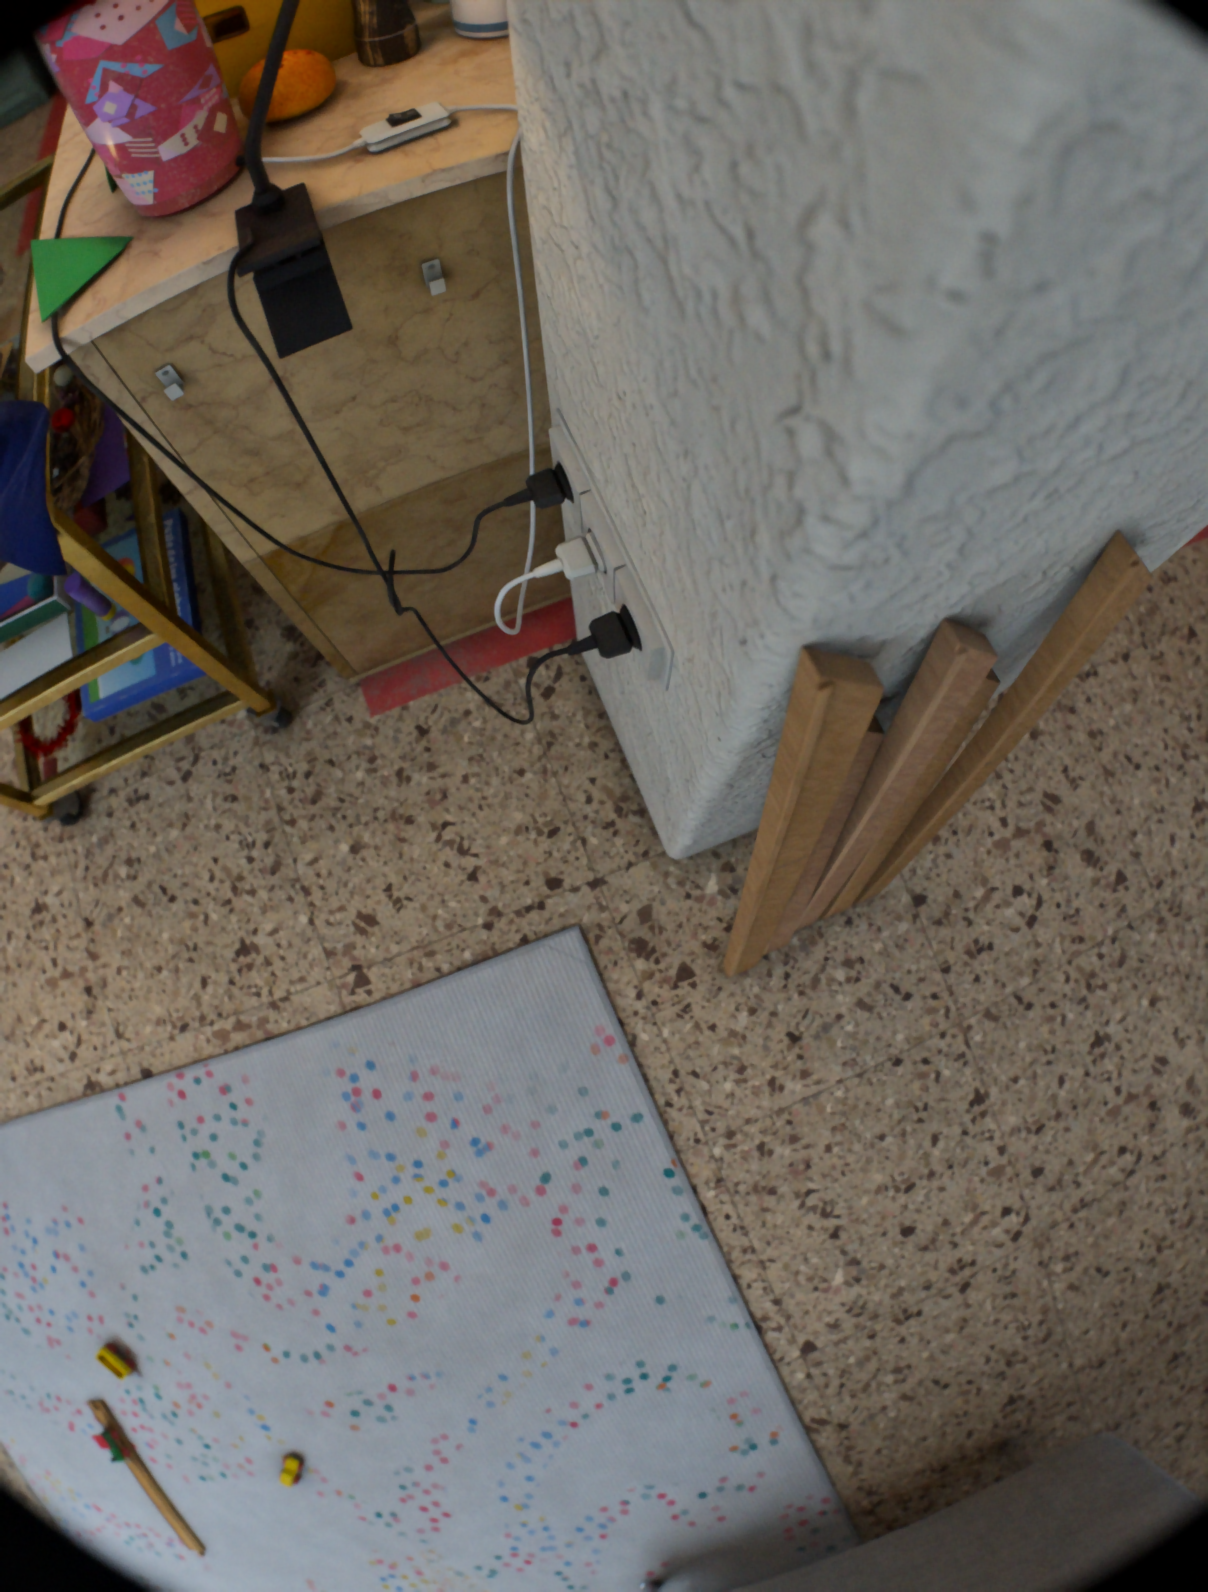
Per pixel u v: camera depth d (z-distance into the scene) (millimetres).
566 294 468
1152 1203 1067
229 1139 1095
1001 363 191
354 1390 1005
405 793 1216
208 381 574
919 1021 1146
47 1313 1001
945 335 176
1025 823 1208
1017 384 205
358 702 1246
